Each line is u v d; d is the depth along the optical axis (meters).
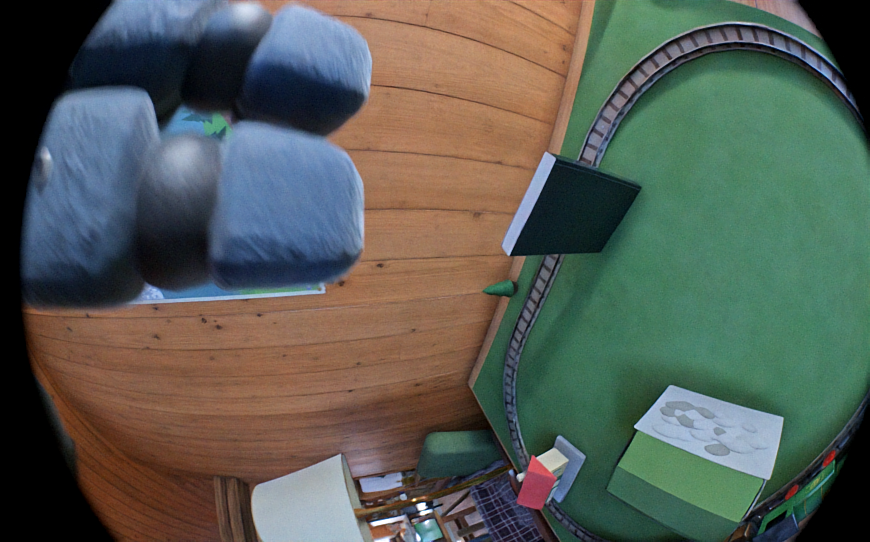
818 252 0.093
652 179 0.330
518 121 0.477
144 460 0.511
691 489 0.142
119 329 0.289
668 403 0.269
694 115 0.237
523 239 0.339
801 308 0.120
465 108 0.427
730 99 0.173
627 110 0.339
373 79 0.342
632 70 0.299
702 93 0.212
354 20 0.270
